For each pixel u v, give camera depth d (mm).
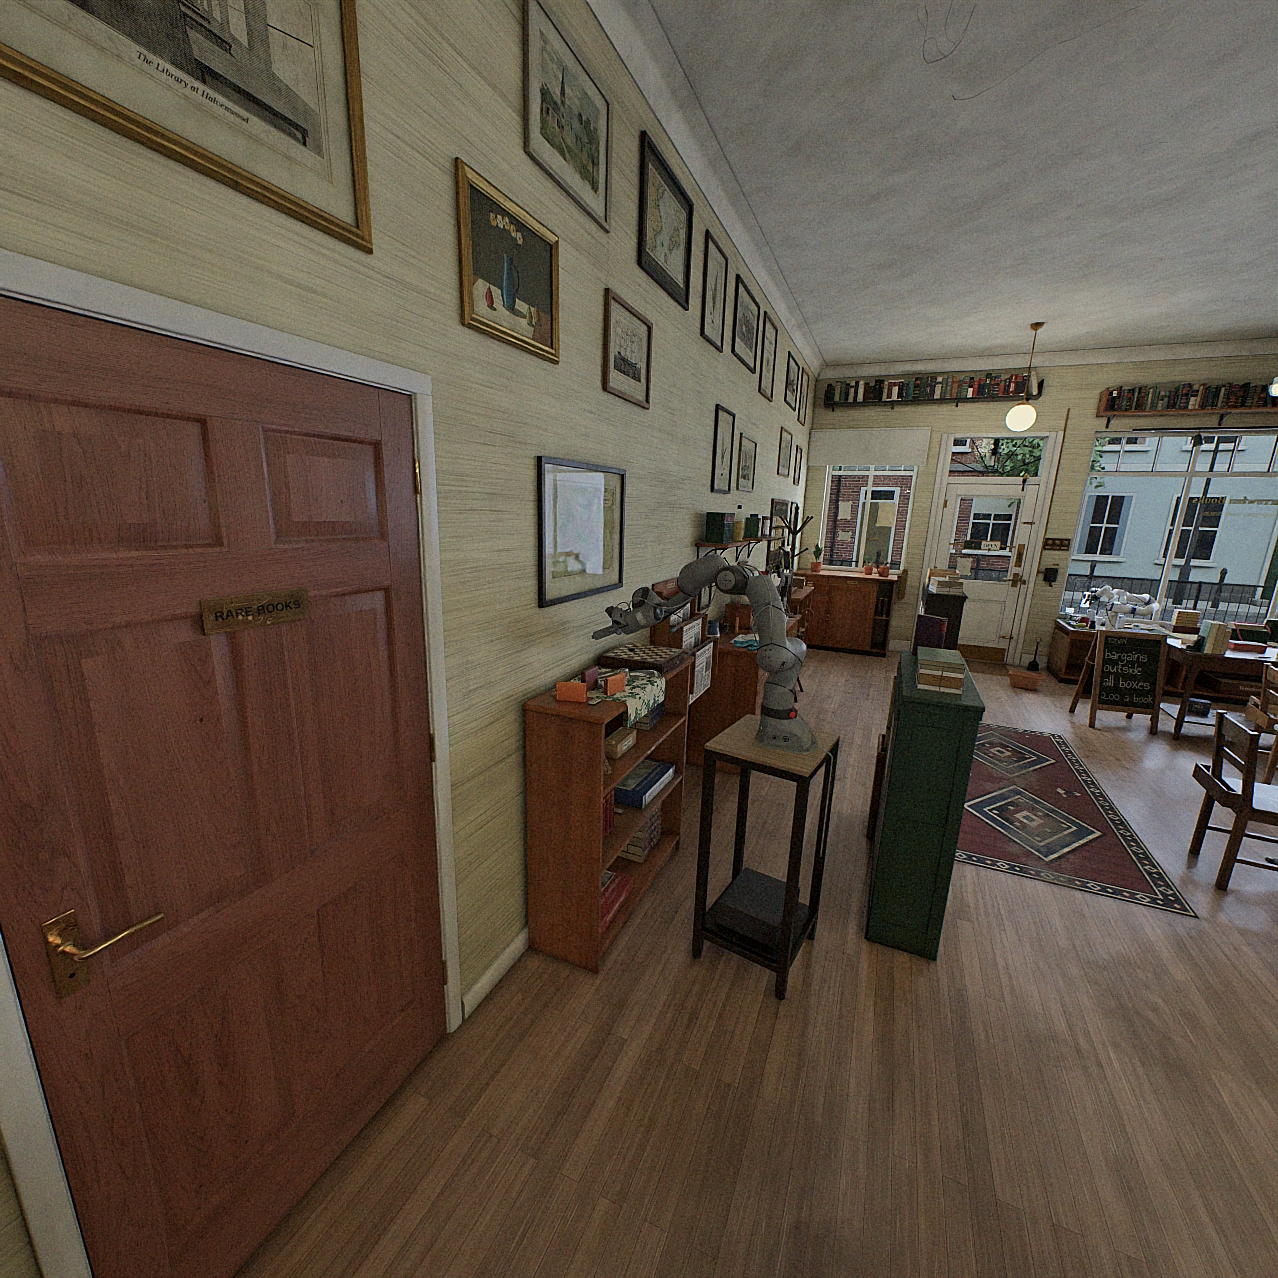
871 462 7218
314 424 1259
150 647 1031
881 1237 1449
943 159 2962
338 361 1274
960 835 3281
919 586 7388
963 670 2210
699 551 3850
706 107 2634
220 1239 1293
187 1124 1197
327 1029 1496
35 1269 984
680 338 3092
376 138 1307
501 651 1977
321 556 1313
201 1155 1233
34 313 842
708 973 2256
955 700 2154
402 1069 1781
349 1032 1571
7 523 844
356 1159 1584
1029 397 6381
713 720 3939
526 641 2109
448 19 1448
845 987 2210
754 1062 1898
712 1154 1624
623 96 2257
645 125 2448
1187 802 3765
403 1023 1759
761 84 2481
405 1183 1532
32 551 879
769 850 3087
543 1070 1849
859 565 7732
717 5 2099
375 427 1403
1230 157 2874
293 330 1189
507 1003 2093
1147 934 2546
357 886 1542
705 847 2204
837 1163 1611
